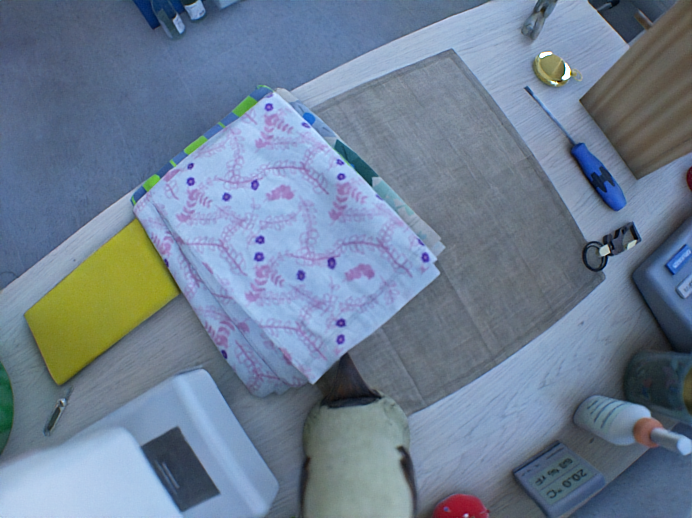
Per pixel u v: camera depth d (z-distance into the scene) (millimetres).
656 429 248
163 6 1252
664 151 339
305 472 227
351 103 414
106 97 1268
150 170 1207
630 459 340
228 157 376
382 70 423
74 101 1271
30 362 367
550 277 377
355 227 350
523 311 372
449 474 345
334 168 365
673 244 350
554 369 361
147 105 1254
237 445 308
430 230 371
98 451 170
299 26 1302
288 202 368
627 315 369
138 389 363
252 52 1283
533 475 319
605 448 344
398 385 361
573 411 353
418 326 371
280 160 376
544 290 374
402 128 408
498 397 358
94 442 174
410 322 372
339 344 333
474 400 358
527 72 423
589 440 346
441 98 415
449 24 436
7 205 1199
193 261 362
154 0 1205
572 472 294
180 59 1288
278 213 366
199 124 1233
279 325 347
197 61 1283
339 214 357
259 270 357
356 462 206
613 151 404
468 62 425
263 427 356
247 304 348
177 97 1256
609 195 376
